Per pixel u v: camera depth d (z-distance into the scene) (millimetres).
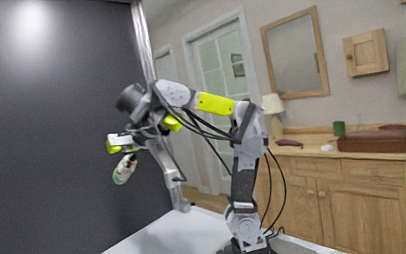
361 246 1236
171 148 908
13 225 563
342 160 1225
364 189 1169
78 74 714
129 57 851
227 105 473
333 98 1618
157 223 844
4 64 580
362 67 1392
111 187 759
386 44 1336
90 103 735
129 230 789
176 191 906
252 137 474
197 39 2565
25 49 616
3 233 547
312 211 1408
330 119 1660
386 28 1320
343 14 1467
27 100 611
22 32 614
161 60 3130
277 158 1523
